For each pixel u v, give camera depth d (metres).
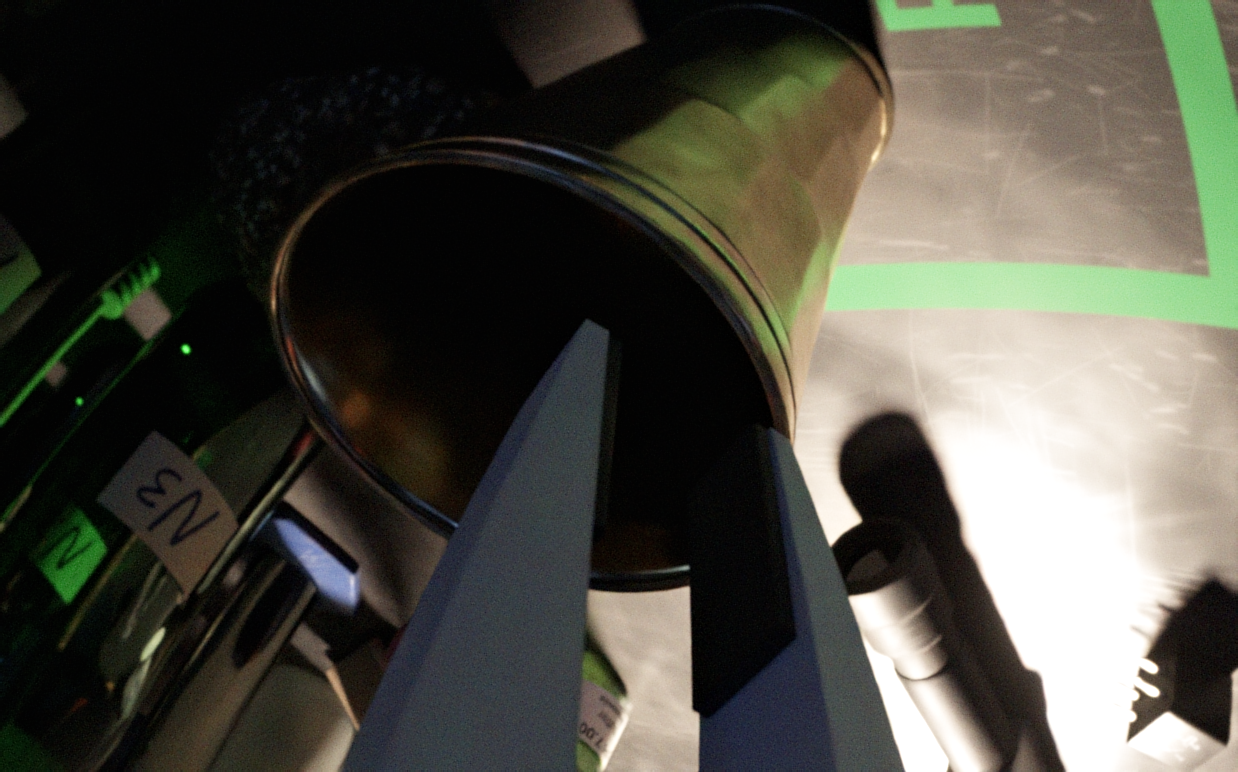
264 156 0.198
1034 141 0.159
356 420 0.151
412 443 0.158
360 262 0.133
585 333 0.086
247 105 0.196
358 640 0.522
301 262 0.119
